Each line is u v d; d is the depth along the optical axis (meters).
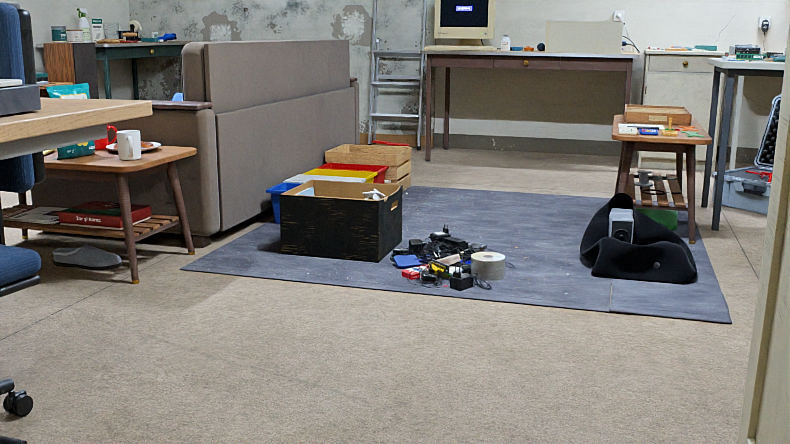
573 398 1.868
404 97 5.879
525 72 5.606
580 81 5.513
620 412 1.798
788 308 1.062
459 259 2.827
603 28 4.734
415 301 2.540
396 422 1.750
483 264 2.721
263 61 3.505
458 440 1.673
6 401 1.741
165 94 6.441
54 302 2.500
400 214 3.176
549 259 2.997
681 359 2.092
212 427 1.719
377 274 2.800
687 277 2.699
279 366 2.039
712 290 2.641
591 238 3.061
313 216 2.971
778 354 1.105
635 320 2.379
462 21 5.181
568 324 2.345
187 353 2.115
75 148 2.711
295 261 2.951
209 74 3.057
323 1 5.879
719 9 5.147
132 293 2.595
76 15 5.734
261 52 3.478
